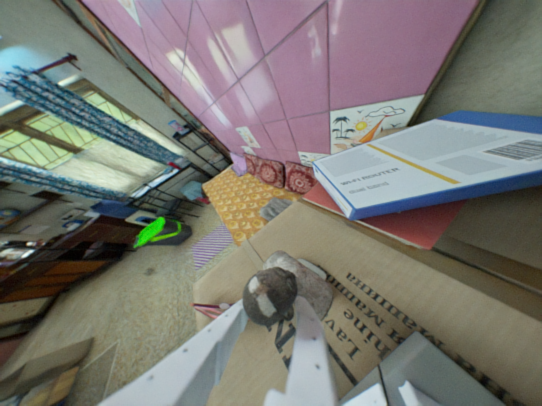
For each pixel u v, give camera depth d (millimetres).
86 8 690
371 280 129
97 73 1192
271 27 265
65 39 1028
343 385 95
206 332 52
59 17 971
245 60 369
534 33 141
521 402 71
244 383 116
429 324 99
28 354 1321
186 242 1540
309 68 286
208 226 1582
